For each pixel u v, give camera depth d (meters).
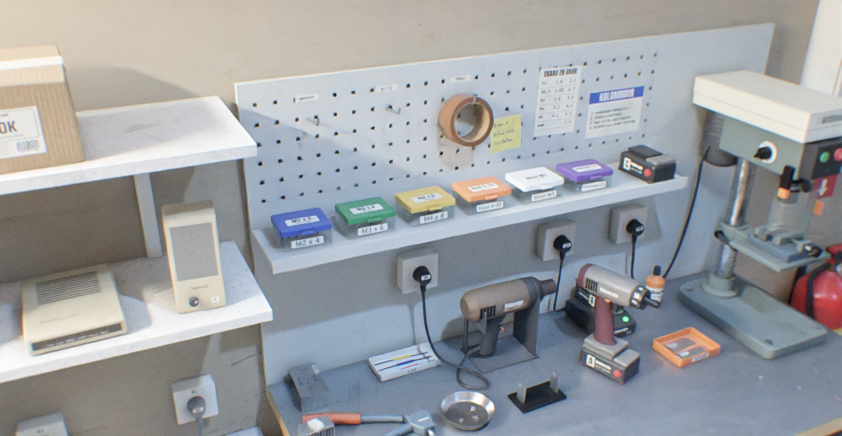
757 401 1.578
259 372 1.636
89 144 1.118
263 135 1.392
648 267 1.976
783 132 1.574
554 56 1.582
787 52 1.889
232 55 1.331
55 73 1.027
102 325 1.158
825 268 2.176
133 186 1.356
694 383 1.632
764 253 1.702
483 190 1.522
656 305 1.529
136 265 1.387
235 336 1.574
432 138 1.543
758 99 1.614
